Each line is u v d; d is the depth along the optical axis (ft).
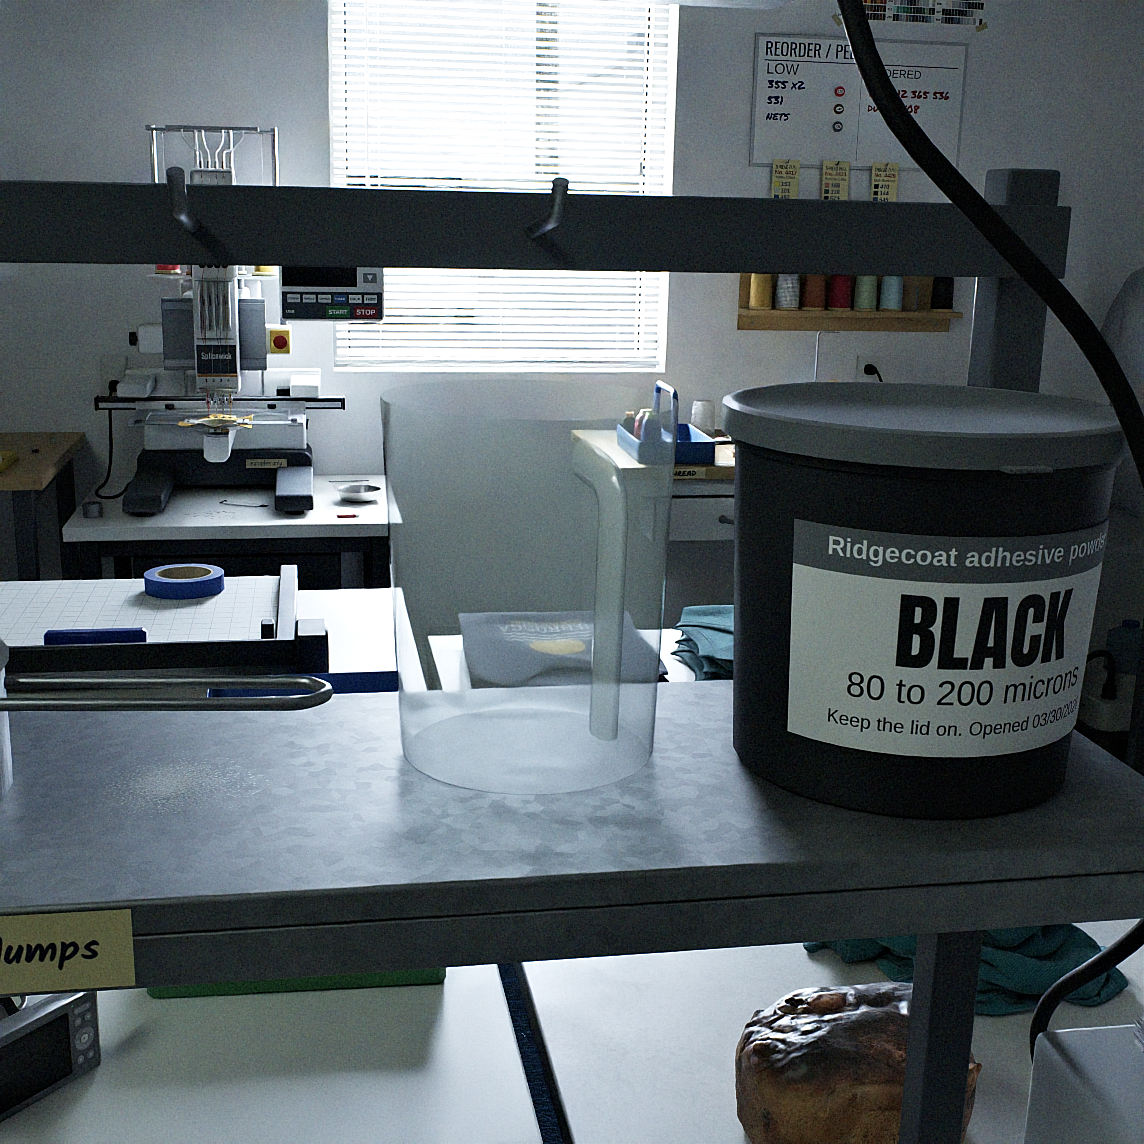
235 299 10.410
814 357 13.208
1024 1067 3.783
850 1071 3.273
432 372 12.630
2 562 12.382
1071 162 13.181
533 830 1.632
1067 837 1.644
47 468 10.509
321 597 7.200
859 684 1.654
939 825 1.670
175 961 1.466
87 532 10.435
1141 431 1.598
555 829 1.636
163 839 1.586
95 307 12.005
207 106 11.774
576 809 1.692
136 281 12.011
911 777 1.668
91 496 11.527
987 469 1.544
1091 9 12.863
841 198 12.815
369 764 1.814
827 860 1.575
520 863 1.548
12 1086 3.045
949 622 1.608
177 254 1.790
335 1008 3.506
